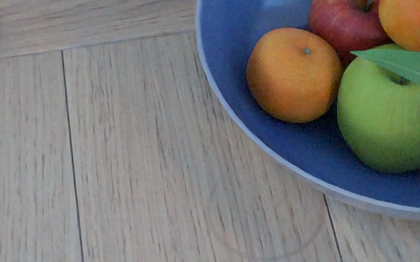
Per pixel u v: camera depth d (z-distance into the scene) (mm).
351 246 678
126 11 810
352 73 668
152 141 735
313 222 690
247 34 737
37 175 720
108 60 781
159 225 693
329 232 685
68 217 699
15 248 686
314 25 714
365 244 679
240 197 704
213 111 749
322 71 678
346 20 695
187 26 798
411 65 399
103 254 681
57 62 781
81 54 785
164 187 711
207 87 762
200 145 731
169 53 783
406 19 651
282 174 714
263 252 678
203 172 717
